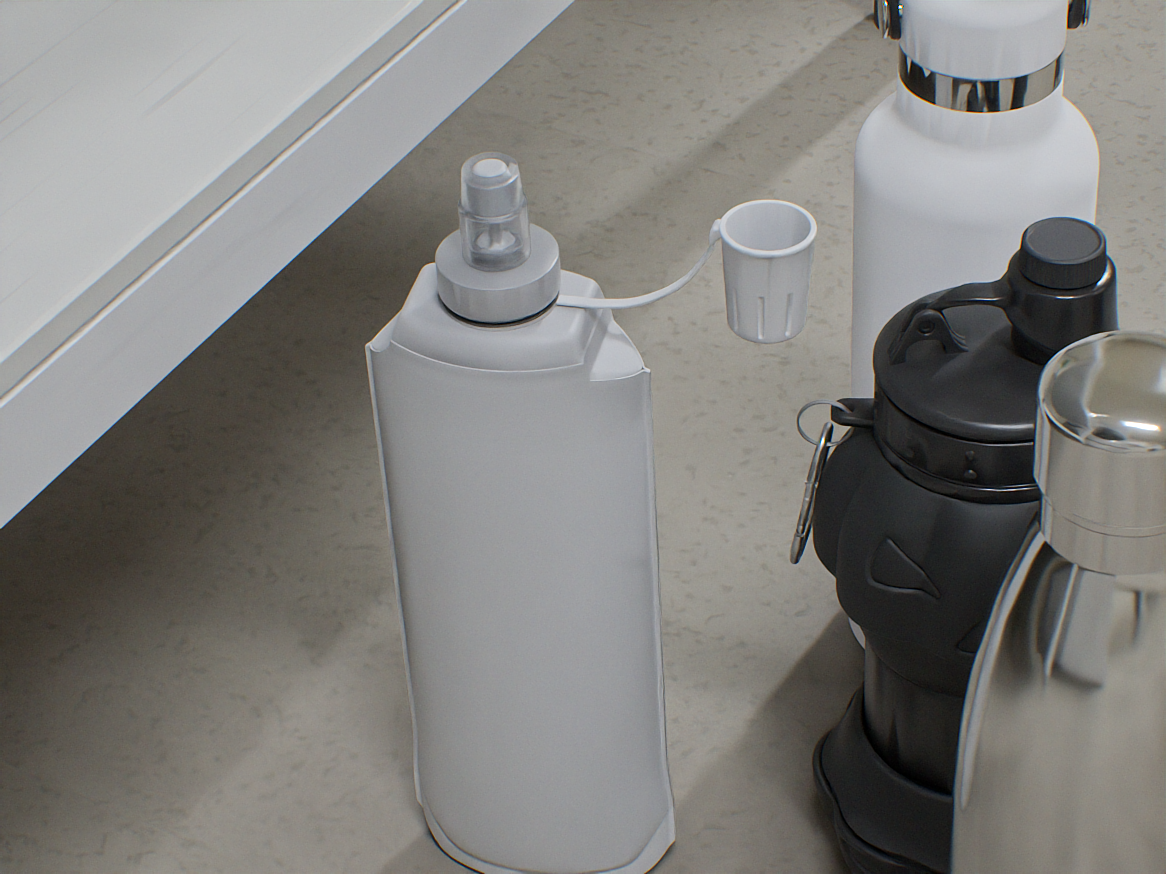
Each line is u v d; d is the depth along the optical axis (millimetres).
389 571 958
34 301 699
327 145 790
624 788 808
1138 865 654
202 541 977
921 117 780
